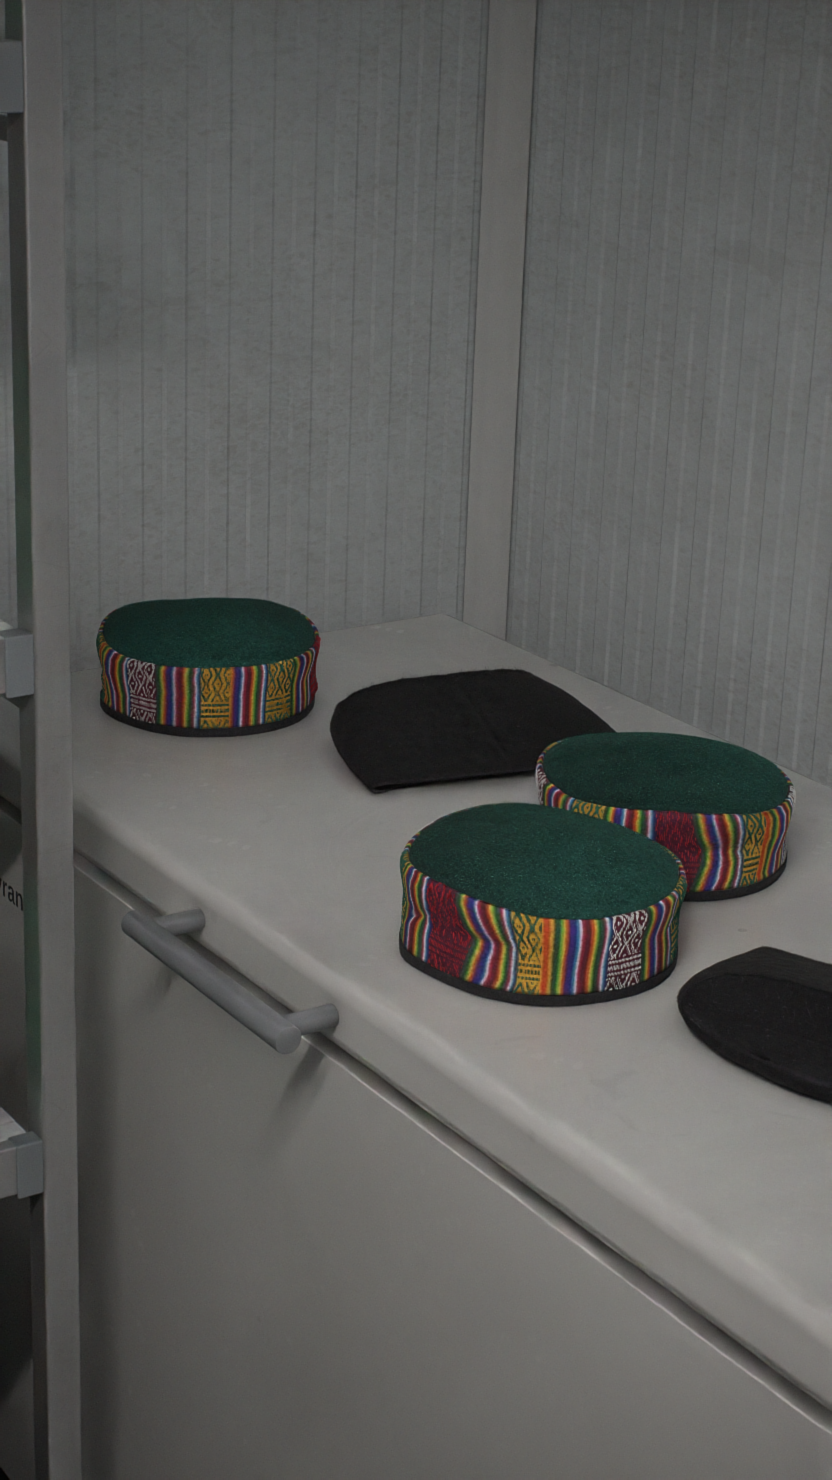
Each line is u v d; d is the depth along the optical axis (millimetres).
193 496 2516
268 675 2246
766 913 1906
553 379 2606
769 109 2263
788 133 2250
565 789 1944
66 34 2288
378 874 1954
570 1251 1573
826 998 1630
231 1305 2007
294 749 2227
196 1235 2042
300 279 2508
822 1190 1501
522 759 2173
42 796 1911
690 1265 1460
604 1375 1563
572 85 2500
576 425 2588
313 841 2016
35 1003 1977
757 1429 1437
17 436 1832
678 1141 1554
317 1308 1880
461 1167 1669
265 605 2357
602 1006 1737
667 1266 1479
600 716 2346
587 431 2571
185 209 2410
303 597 2629
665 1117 1583
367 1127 1770
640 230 2449
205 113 2394
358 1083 1770
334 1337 1864
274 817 2064
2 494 2391
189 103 2381
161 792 2111
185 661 2233
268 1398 1977
